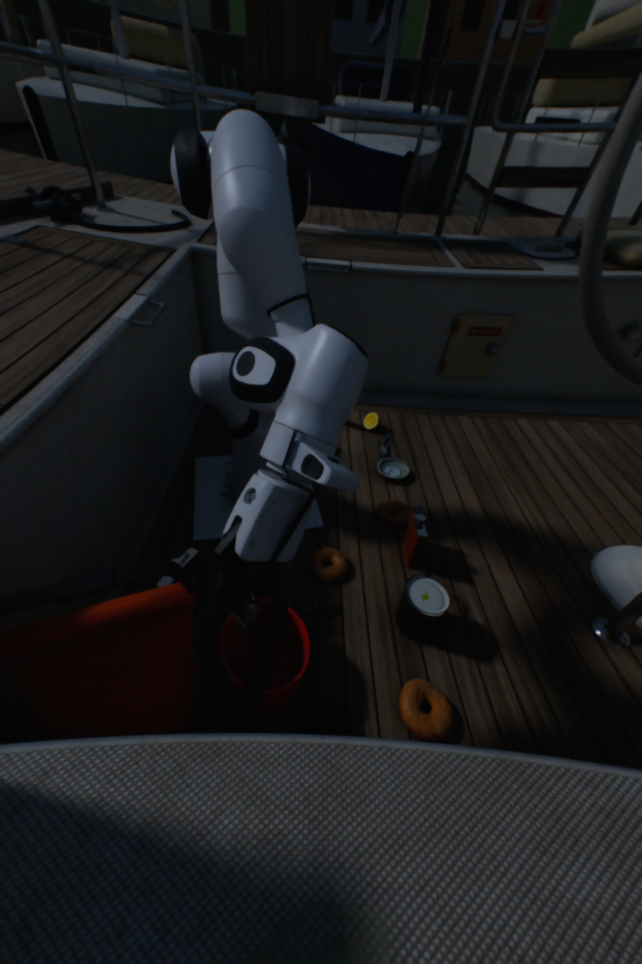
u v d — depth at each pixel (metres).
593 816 0.305
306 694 0.747
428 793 0.300
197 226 1.489
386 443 1.355
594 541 1.096
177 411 1.246
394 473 1.224
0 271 0.959
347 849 0.277
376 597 0.904
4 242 1.101
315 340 0.480
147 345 0.998
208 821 0.281
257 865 0.269
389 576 0.949
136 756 0.302
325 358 0.468
